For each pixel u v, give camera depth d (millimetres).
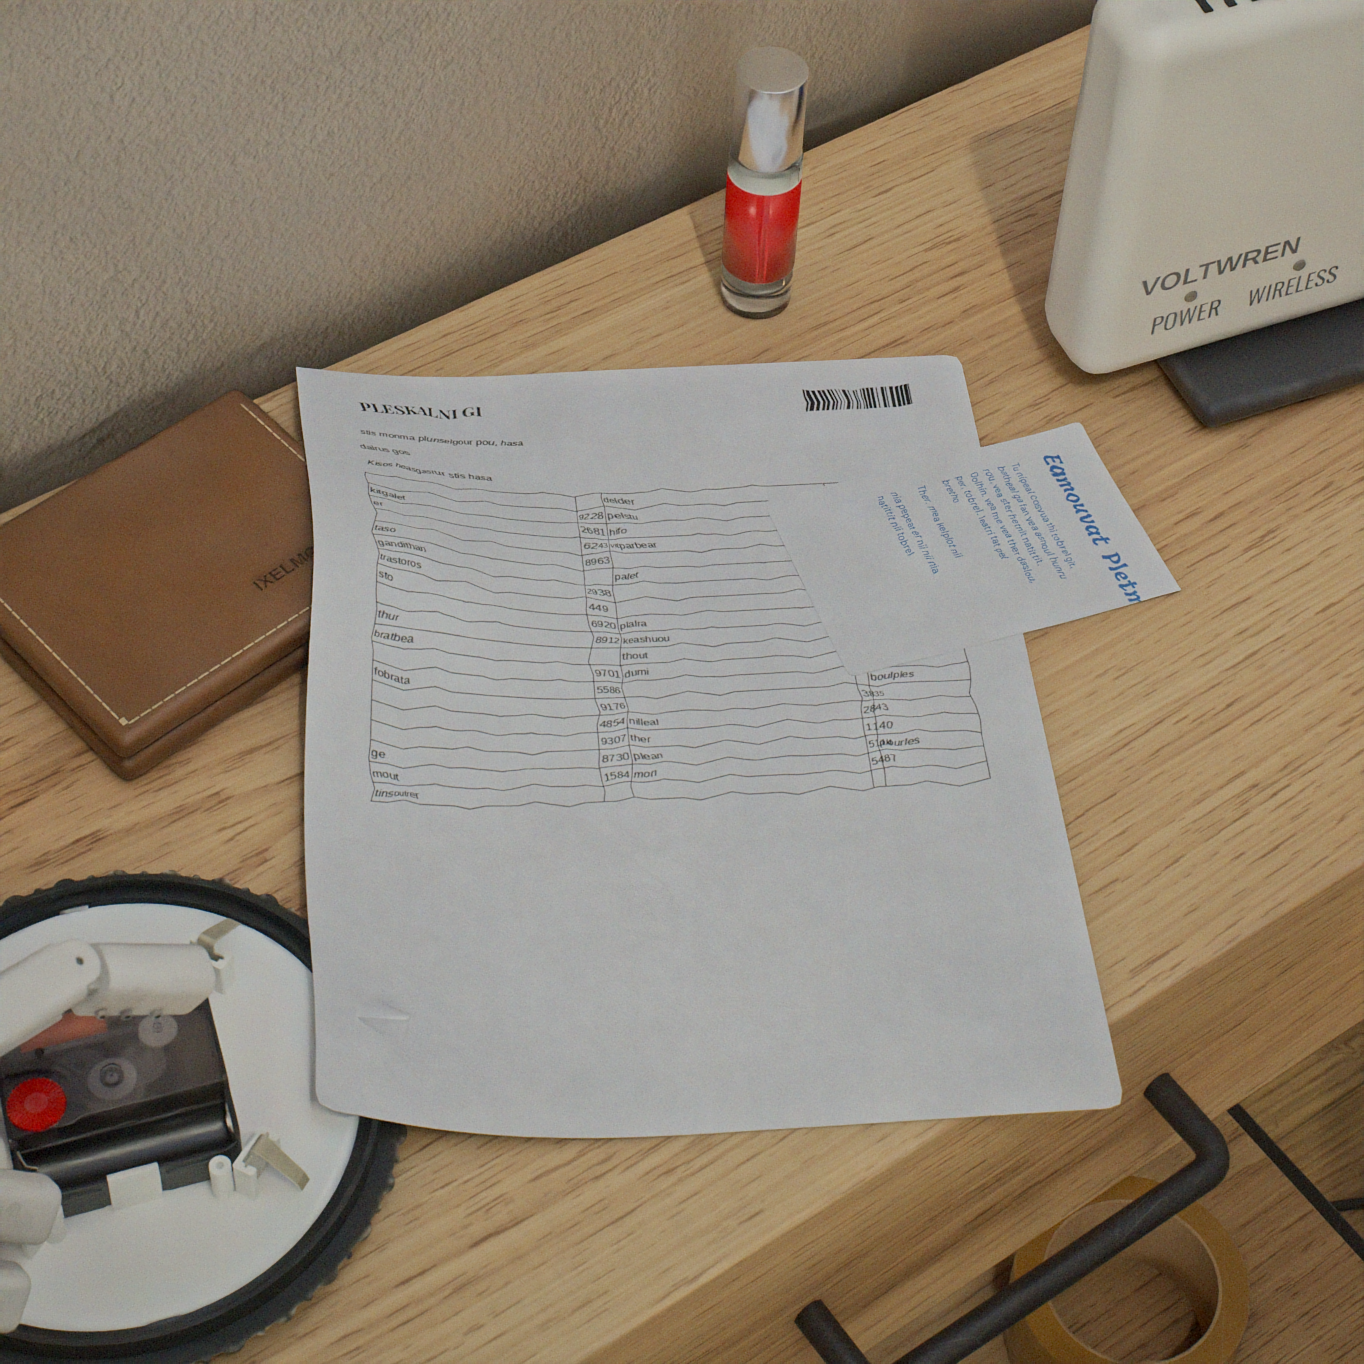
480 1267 794
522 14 996
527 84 1018
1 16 869
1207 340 1017
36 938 843
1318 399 1027
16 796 891
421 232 1031
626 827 891
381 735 901
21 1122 787
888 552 970
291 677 926
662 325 1038
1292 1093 1755
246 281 994
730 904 874
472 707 914
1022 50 1174
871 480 991
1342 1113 1747
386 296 1040
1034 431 1011
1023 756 916
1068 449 1005
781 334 1038
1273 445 1012
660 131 1074
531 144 1037
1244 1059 961
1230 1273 1384
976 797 905
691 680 930
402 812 887
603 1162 817
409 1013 833
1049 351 1038
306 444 967
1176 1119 917
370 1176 801
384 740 900
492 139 1024
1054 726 926
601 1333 783
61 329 957
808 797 902
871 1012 852
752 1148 821
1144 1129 945
